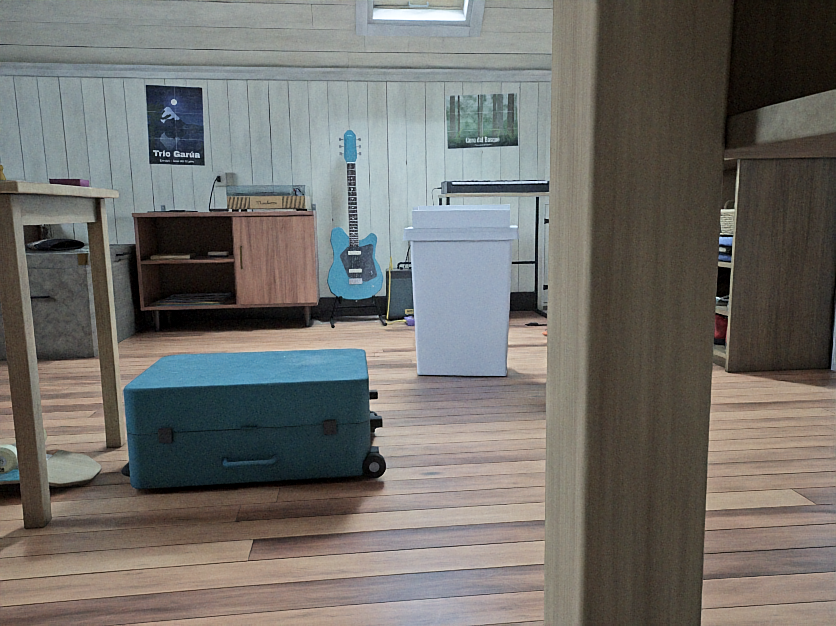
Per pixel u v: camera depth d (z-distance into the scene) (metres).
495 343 2.484
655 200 0.240
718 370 2.566
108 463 1.704
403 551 1.242
